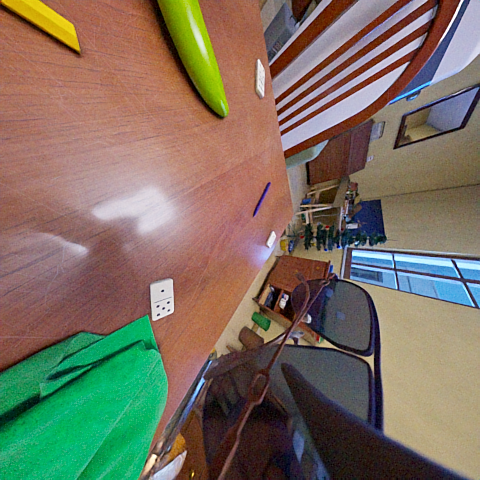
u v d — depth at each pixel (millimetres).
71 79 84
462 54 356
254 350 59
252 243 269
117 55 99
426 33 293
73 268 93
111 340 111
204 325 194
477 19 307
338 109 535
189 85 141
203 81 131
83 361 99
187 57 118
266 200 294
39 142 78
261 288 1796
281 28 981
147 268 129
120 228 110
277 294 1738
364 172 2488
